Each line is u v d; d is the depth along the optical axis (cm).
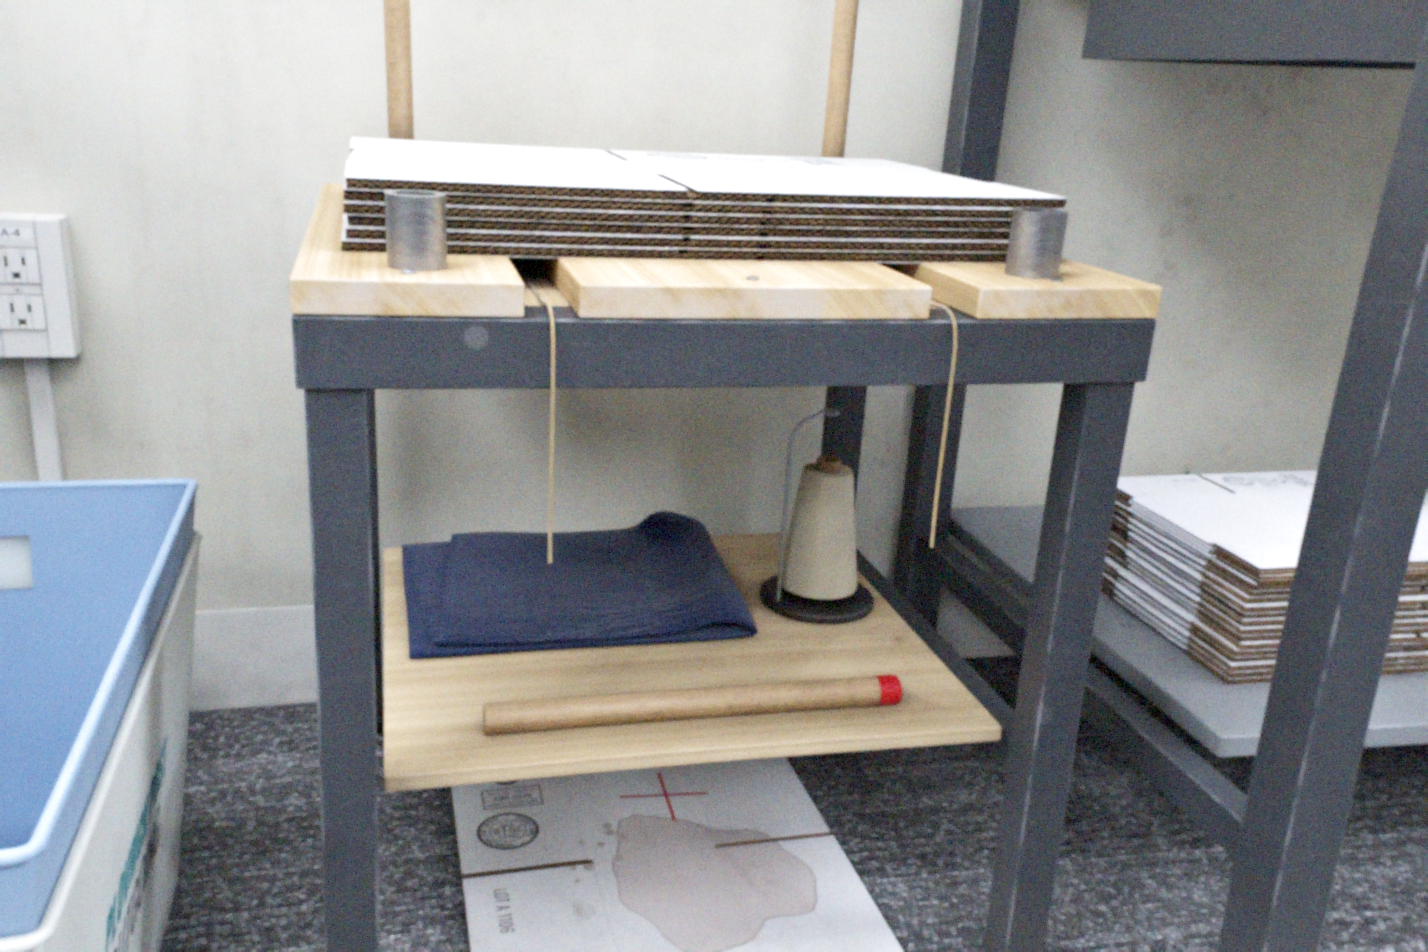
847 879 102.5
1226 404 142.7
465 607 100.6
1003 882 91.1
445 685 90.6
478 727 85.2
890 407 132.9
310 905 97.4
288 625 124.3
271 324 115.2
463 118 113.5
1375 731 94.0
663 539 115.9
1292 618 77.6
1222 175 133.5
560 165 88.0
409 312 66.3
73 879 55.6
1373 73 133.8
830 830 110.1
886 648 100.3
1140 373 78.2
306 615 124.4
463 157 89.3
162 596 79.9
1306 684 76.6
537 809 109.4
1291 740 78.1
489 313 67.3
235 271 113.1
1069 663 84.5
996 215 81.9
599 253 76.6
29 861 50.7
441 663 93.8
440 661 94.1
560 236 76.1
